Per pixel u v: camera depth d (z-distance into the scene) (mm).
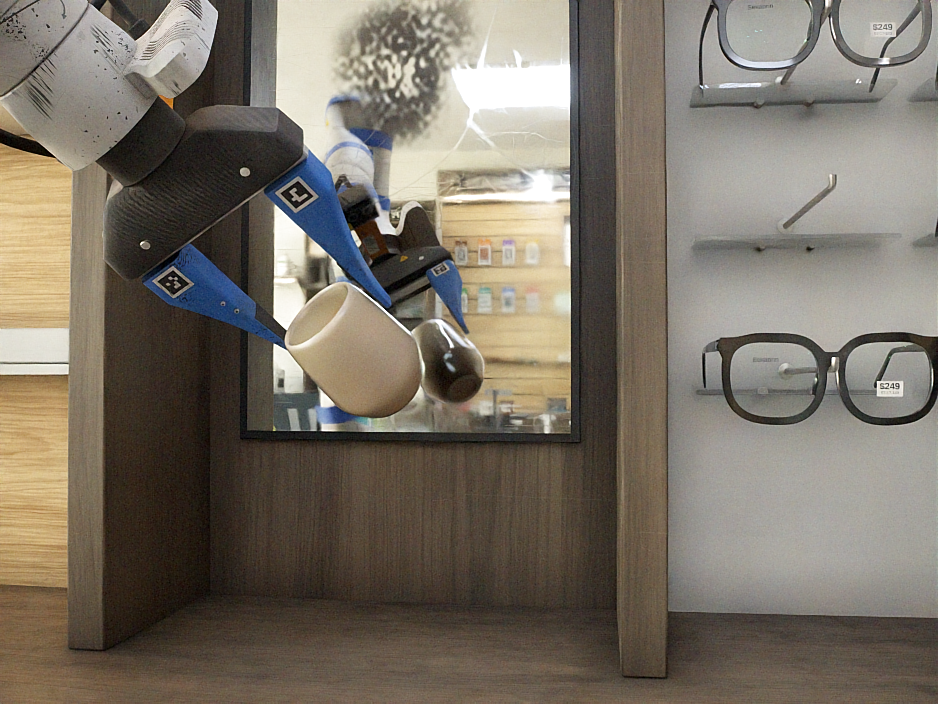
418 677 592
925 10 604
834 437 746
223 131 497
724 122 765
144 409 702
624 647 590
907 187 742
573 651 649
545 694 559
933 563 732
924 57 743
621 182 599
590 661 625
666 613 587
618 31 612
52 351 657
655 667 587
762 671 601
